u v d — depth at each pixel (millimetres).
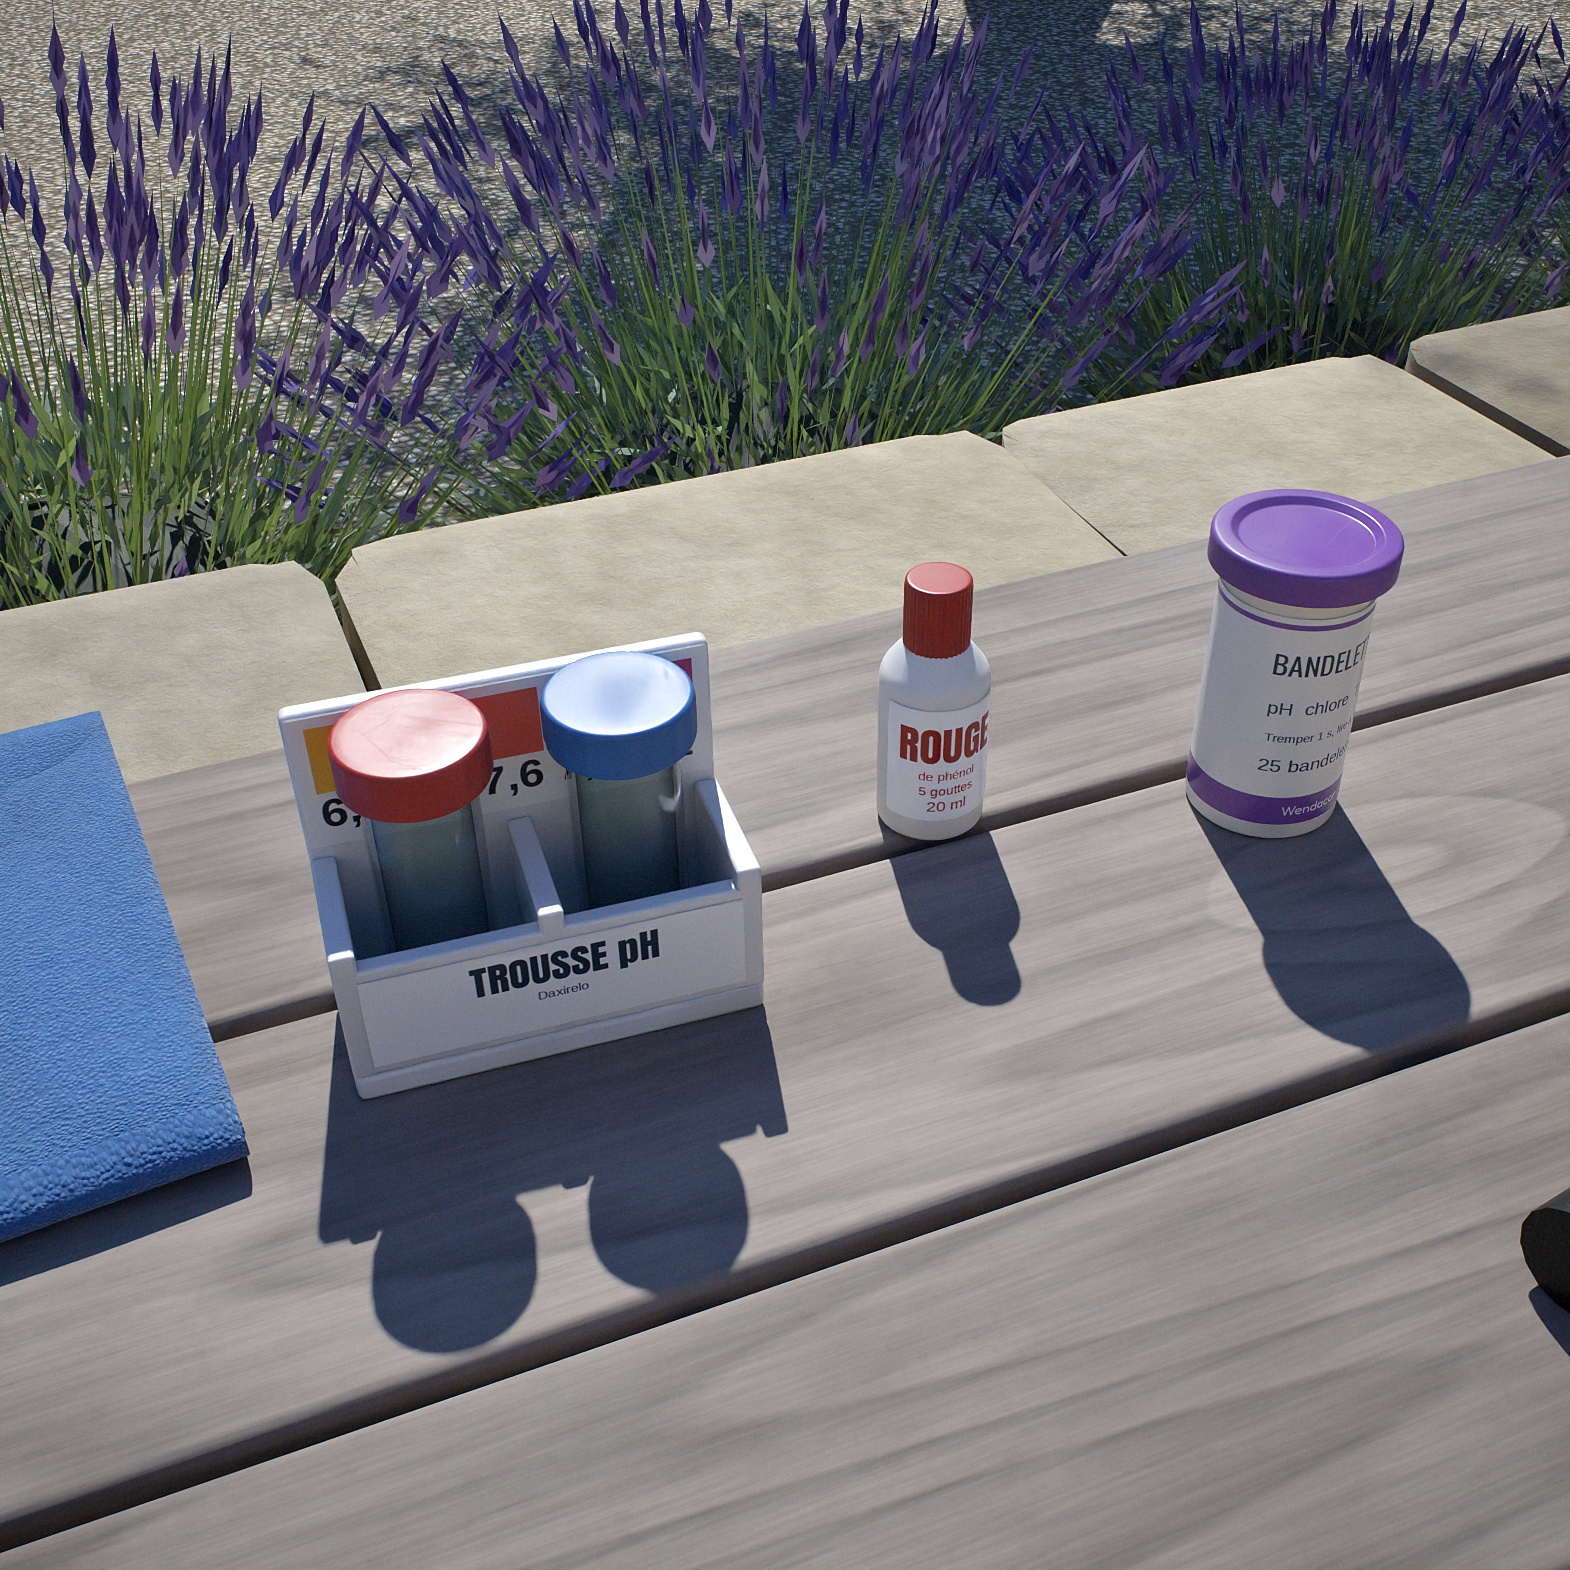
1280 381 1318
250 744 949
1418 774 509
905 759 471
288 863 484
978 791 482
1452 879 471
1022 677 553
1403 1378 349
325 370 1461
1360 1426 340
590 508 1165
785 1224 382
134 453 1601
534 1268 373
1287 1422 341
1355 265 2129
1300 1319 360
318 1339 360
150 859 466
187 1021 417
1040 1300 365
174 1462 339
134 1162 384
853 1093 412
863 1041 426
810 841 488
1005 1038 426
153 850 489
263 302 2298
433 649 1024
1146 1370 351
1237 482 1186
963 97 1898
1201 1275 369
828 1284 369
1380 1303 363
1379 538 449
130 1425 344
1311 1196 386
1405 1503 327
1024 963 447
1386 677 550
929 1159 396
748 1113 408
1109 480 1192
